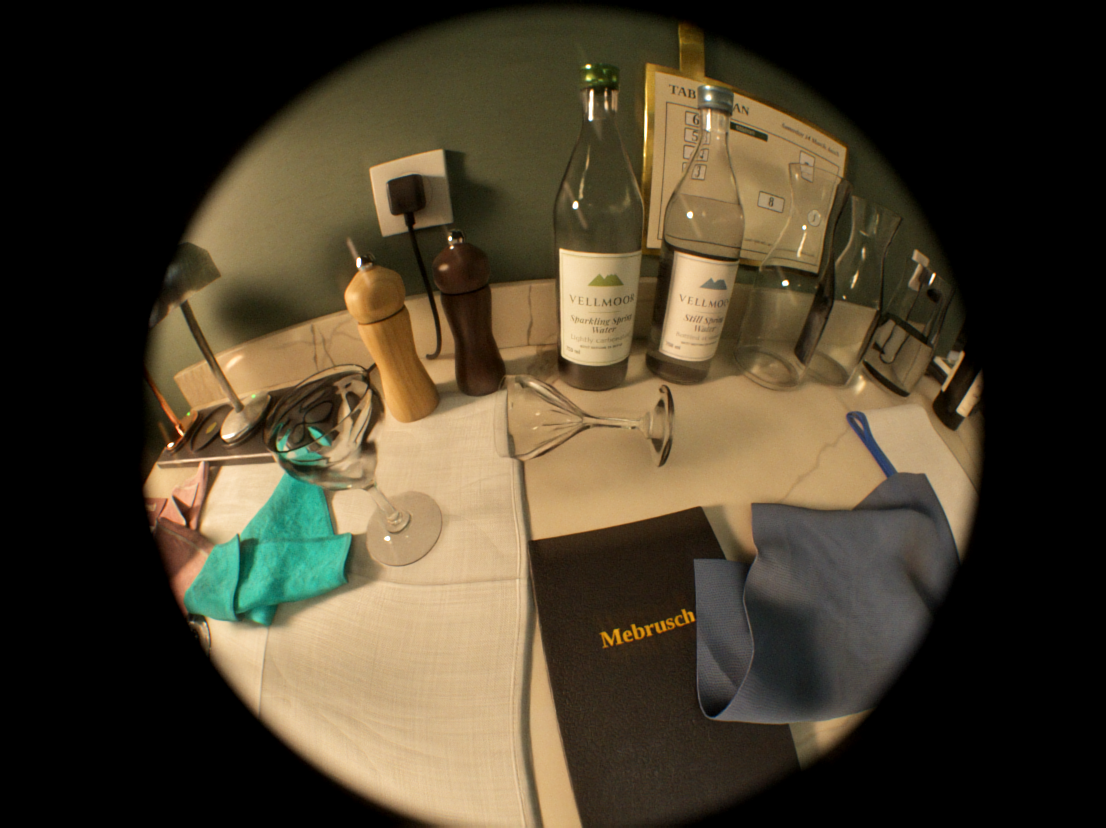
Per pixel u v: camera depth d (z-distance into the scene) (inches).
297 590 5.71
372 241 10.80
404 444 10.31
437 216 10.43
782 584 5.95
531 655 5.68
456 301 9.46
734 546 7.35
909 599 4.23
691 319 10.26
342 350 13.39
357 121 6.76
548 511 8.45
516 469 9.49
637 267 9.17
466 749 3.93
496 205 10.80
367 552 7.30
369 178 8.78
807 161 8.53
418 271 12.27
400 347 9.29
